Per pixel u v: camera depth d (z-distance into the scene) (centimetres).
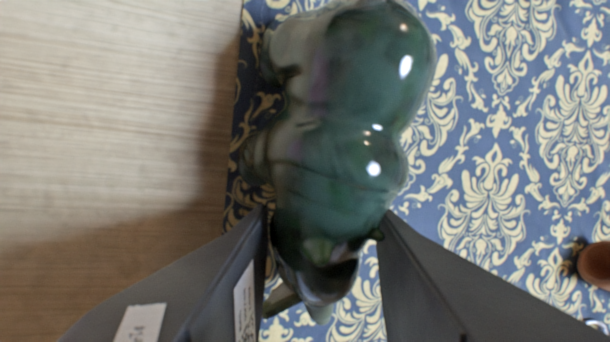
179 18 13.9
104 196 13.8
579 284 20.9
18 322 13.4
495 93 18.0
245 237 10.3
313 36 10.3
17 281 13.3
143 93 13.8
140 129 13.9
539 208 19.5
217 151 14.7
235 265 9.0
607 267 20.4
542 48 18.6
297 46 10.9
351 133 9.6
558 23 18.7
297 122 10.5
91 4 13.0
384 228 11.3
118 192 13.9
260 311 11.7
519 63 18.3
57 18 12.8
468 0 17.1
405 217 17.3
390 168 9.7
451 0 16.8
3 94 12.6
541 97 18.9
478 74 17.6
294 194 10.3
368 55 9.3
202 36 14.2
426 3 16.5
